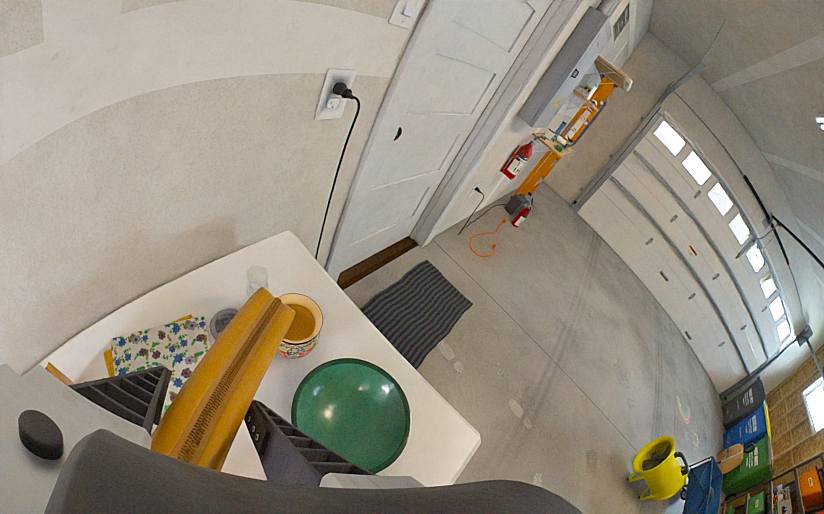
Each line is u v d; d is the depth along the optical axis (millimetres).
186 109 343
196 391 79
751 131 1712
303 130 585
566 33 1010
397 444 389
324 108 572
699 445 2103
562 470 1394
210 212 544
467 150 1554
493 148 1661
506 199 3209
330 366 421
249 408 99
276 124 517
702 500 1026
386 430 415
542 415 1600
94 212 299
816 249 1061
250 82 400
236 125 446
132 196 358
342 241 1108
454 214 2183
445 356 1603
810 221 1043
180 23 222
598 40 1079
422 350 1557
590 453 1540
